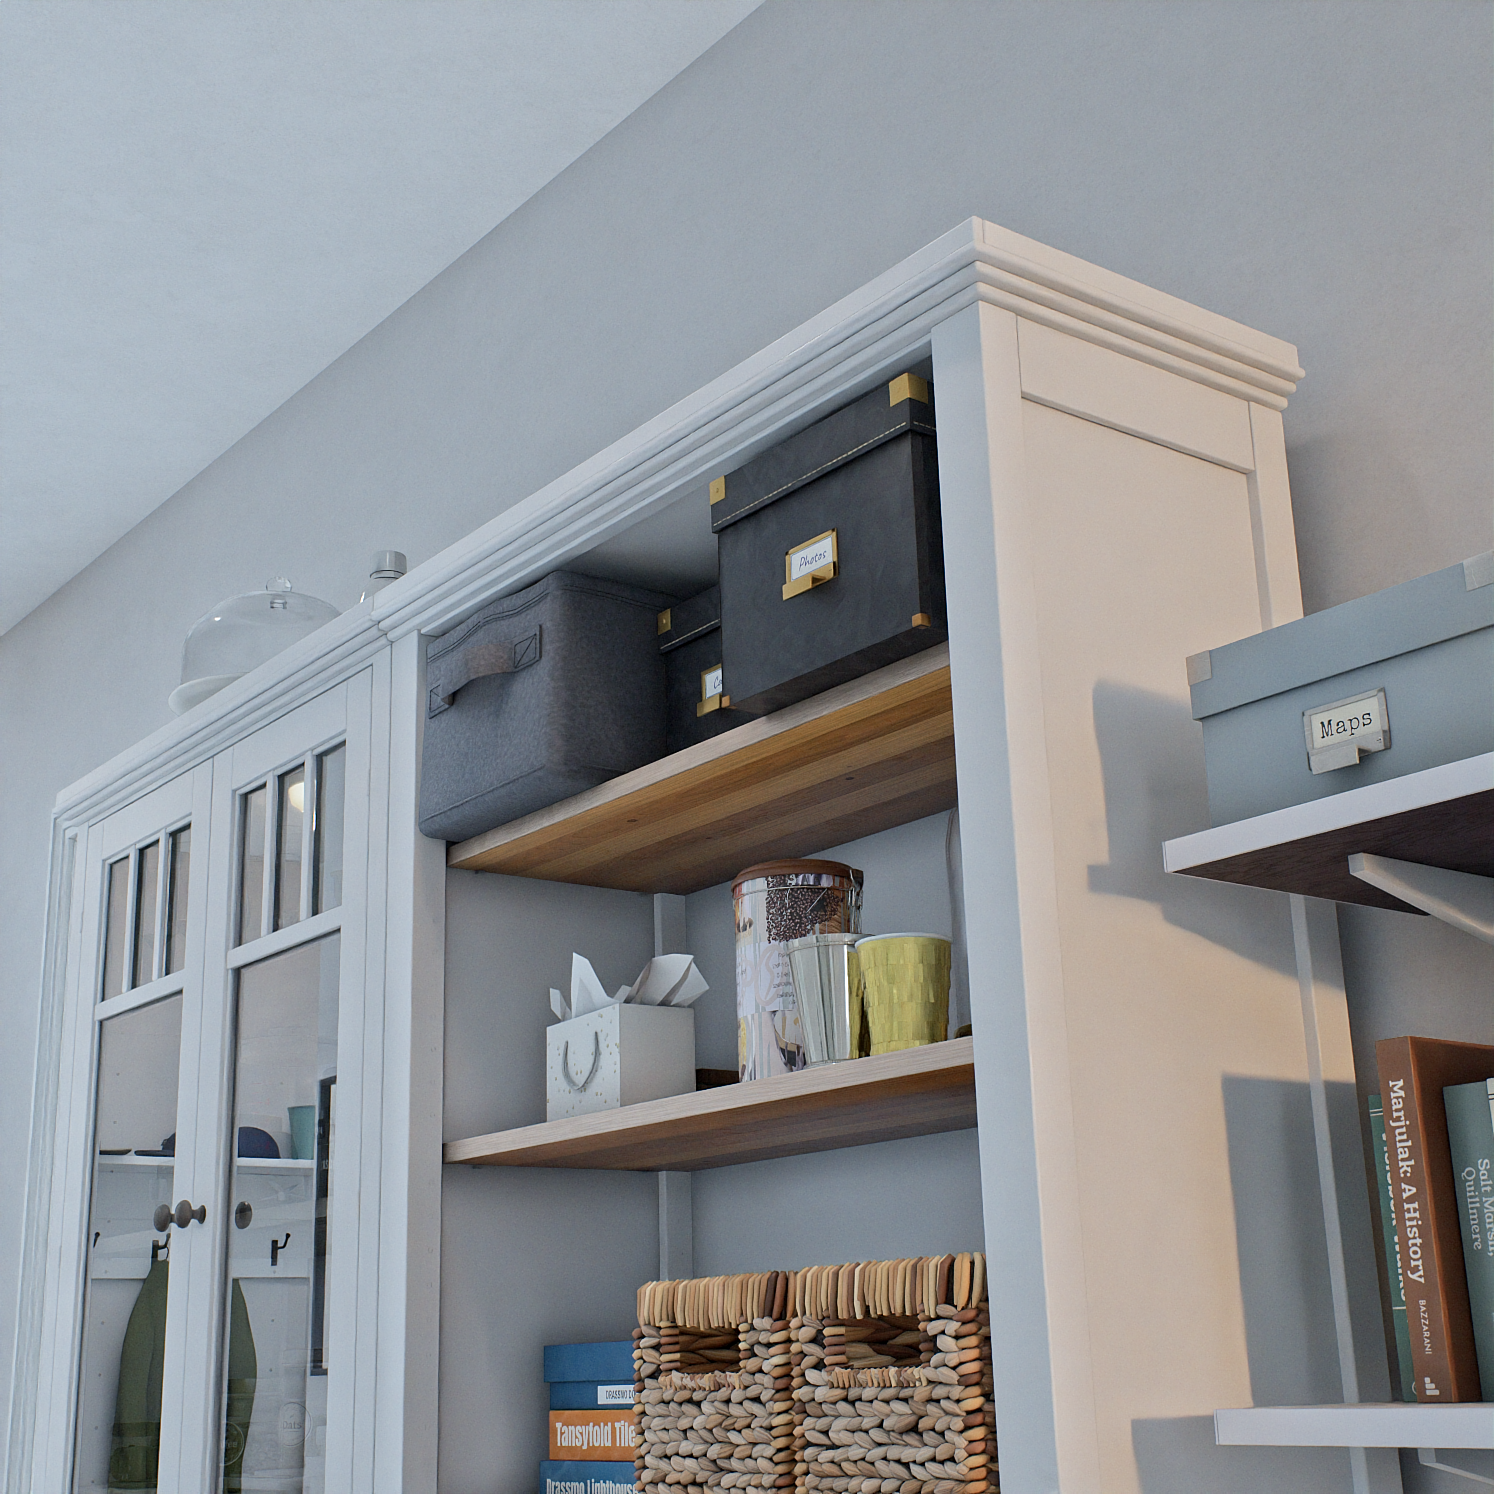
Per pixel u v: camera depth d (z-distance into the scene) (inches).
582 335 109.03
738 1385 62.11
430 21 100.77
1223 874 56.57
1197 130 75.95
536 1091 84.68
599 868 85.67
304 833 91.87
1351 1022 64.88
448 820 81.16
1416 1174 53.96
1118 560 62.61
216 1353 91.44
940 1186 75.67
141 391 136.99
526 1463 80.43
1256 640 55.85
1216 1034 60.06
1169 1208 57.14
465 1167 81.91
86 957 110.33
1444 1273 53.23
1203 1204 57.99
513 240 116.70
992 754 57.53
